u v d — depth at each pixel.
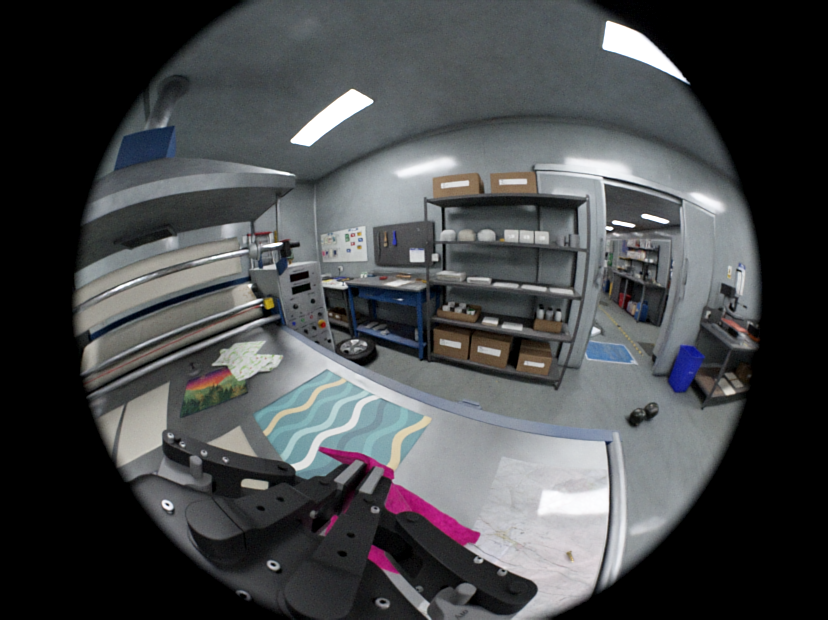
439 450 0.331
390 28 0.381
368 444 0.345
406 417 0.427
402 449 0.336
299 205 3.141
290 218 3.042
